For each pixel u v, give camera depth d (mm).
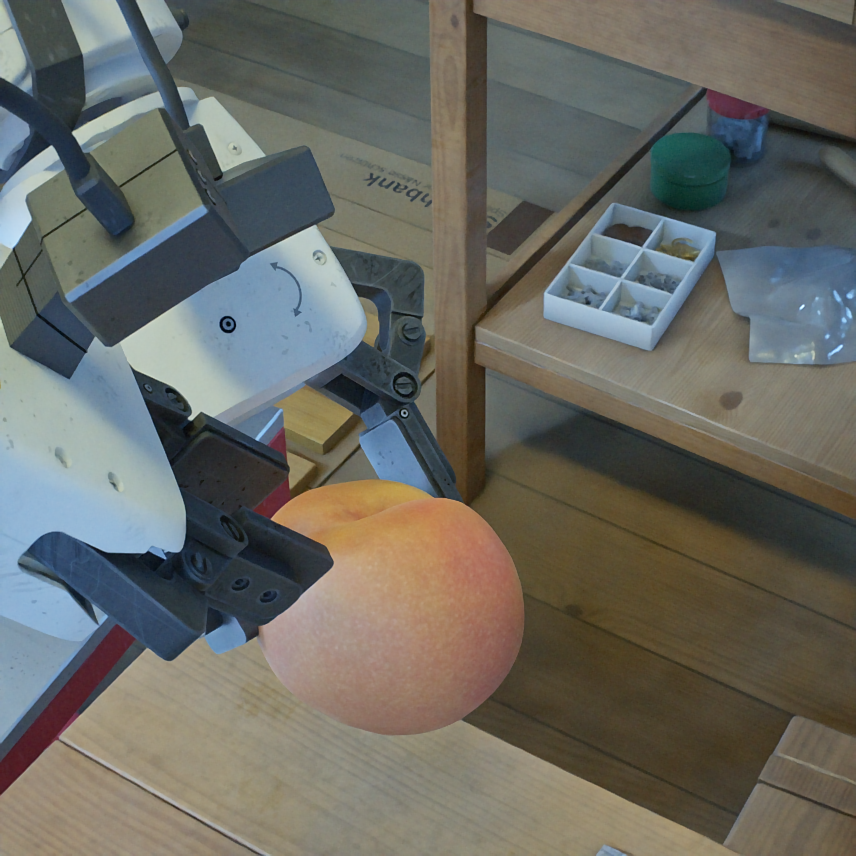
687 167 2100
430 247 2481
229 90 2781
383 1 2968
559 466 2184
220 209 458
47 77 591
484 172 1872
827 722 1901
